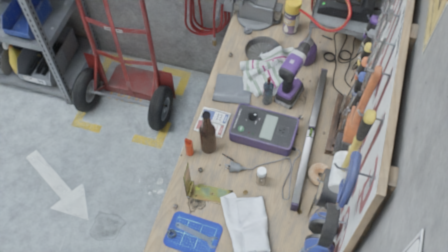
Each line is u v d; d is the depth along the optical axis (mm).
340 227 1480
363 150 1380
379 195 995
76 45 3269
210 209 1870
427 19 1110
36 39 2697
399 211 928
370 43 1675
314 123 1979
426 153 833
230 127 1971
